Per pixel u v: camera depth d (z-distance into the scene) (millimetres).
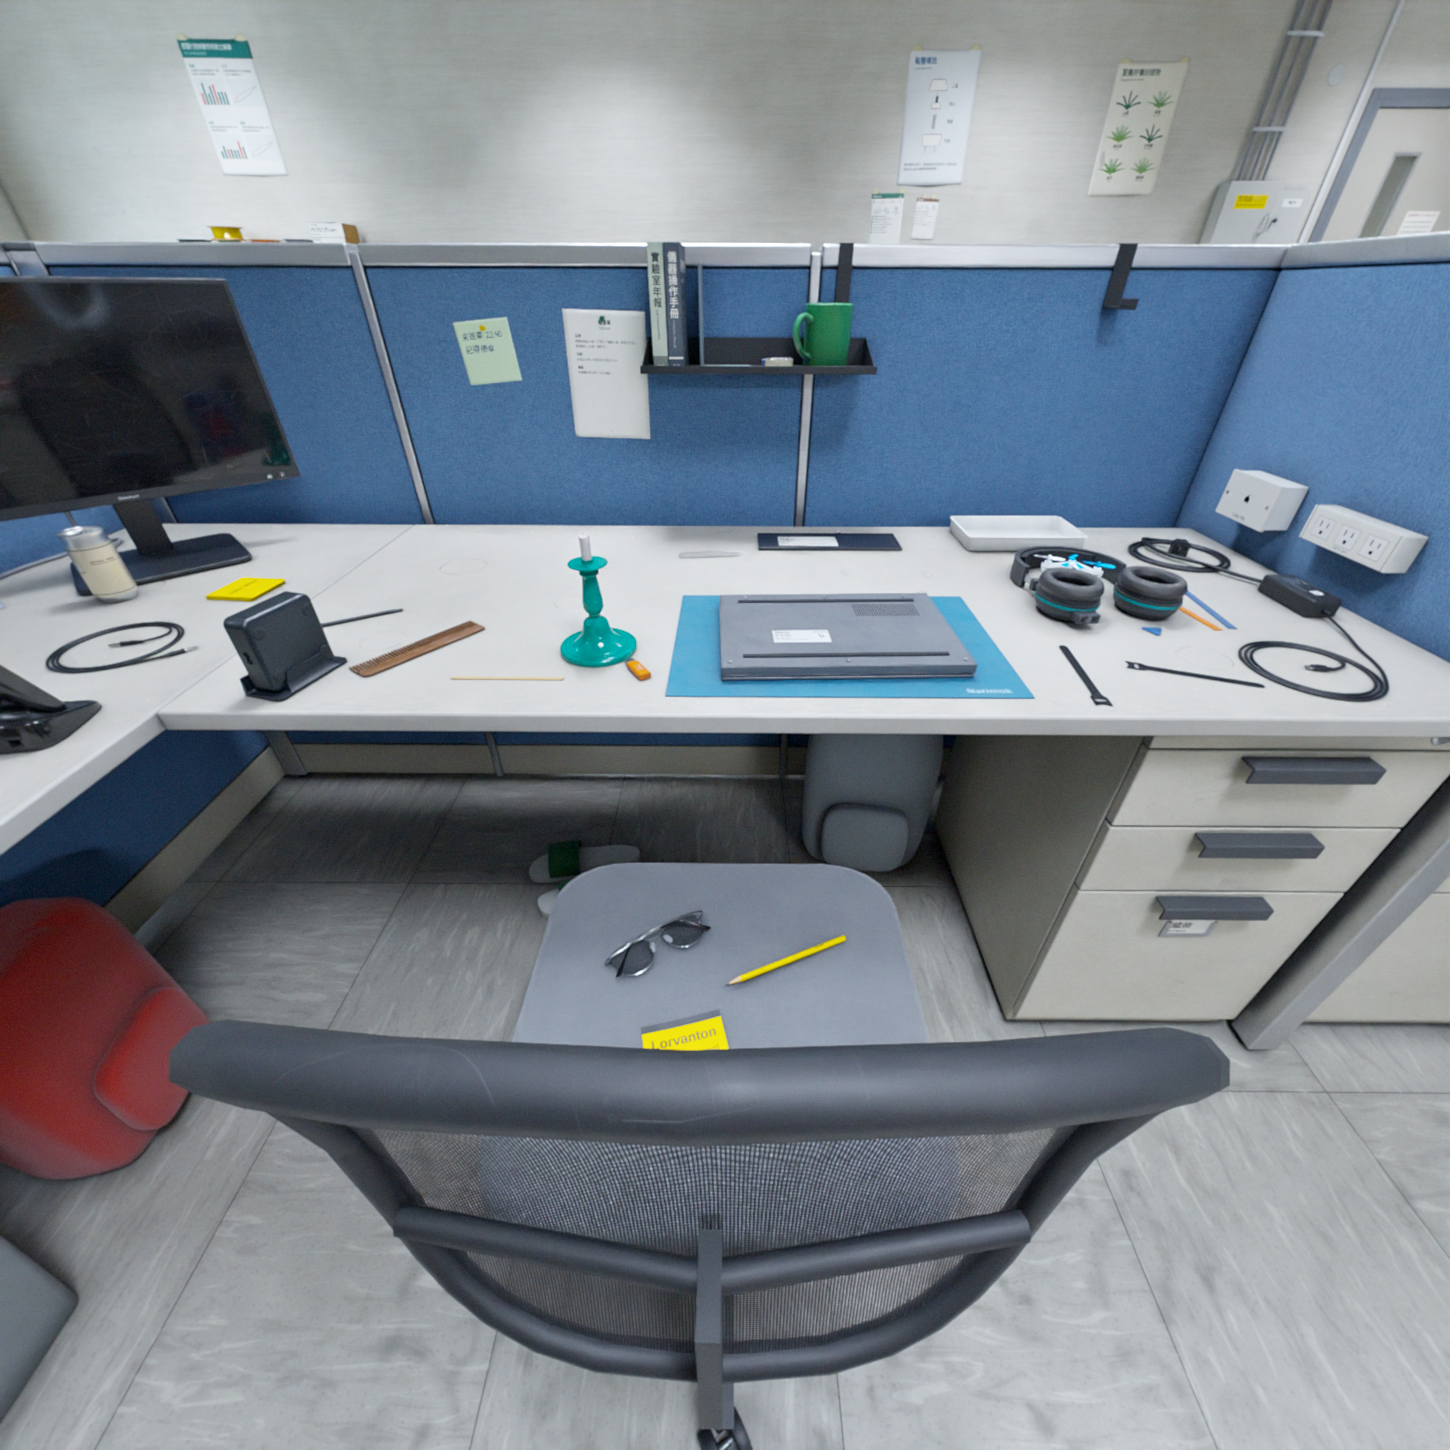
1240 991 1070
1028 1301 849
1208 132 3834
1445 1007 1095
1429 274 834
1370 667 794
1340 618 914
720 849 1536
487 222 4111
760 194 4019
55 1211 929
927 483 1276
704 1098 153
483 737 1666
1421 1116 1041
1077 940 990
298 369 1165
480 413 1206
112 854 1252
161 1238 903
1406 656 818
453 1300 848
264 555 1120
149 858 1332
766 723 705
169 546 1107
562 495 1296
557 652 822
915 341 1132
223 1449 739
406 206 4067
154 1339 816
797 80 3715
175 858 1395
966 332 1123
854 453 1244
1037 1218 397
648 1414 762
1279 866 887
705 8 3549
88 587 970
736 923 808
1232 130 3828
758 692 737
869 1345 446
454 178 3984
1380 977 1043
